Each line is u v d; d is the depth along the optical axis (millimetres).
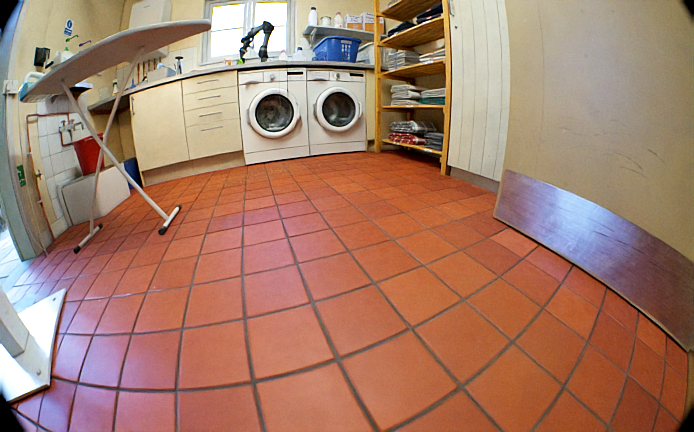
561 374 219
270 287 510
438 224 801
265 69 1581
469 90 1065
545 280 463
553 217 561
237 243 692
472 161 1187
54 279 319
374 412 247
